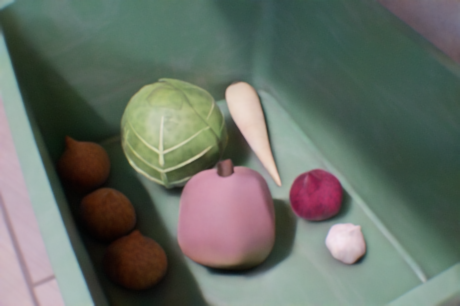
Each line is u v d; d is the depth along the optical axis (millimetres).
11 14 559
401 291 569
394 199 597
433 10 683
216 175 556
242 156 715
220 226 528
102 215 585
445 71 469
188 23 683
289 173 694
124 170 696
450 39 676
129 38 655
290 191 636
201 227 533
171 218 642
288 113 767
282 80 754
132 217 603
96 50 643
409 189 567
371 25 545
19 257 606
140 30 656
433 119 503
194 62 725
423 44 492
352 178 665
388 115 565
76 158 637
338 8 587
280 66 747
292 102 747
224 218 528
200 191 544
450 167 499
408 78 518
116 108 710
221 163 552
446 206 520
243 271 590
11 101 432
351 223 637
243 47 749
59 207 385
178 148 601
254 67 780
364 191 649
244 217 536
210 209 531
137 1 629
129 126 622
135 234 546
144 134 606
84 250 540
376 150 603
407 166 560
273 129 752
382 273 586
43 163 404
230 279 583
